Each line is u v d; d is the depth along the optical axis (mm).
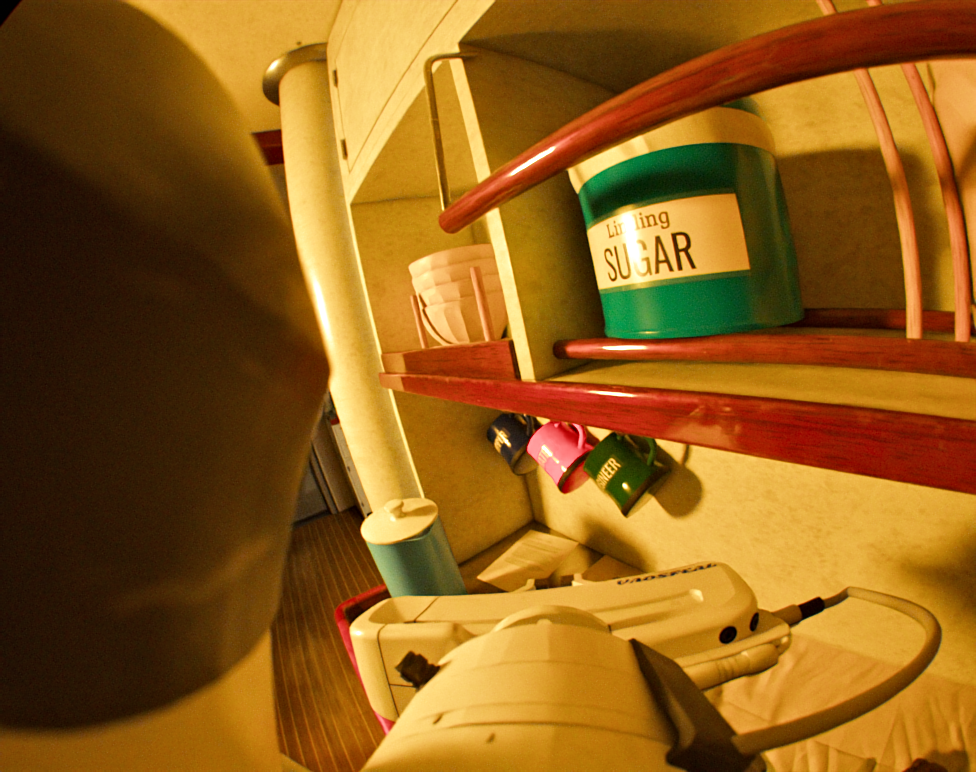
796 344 137
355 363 623
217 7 220
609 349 238
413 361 464
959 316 86
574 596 168
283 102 492
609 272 219
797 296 172
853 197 185
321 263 573
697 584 146
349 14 325
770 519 353
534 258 266
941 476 66
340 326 604
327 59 471
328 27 388
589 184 205
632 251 193
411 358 467
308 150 514
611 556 632
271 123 630
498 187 160
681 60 236
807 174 212
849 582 266
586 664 71
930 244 139
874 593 85
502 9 167
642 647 83
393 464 677
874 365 106
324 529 2742
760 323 167
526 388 269
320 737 953
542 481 745
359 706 1126
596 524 641
